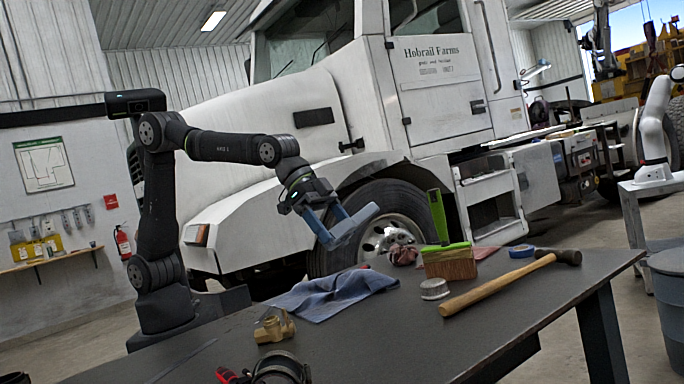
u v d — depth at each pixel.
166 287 1.336
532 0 17.510
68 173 5.834
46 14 5.828
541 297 0.877
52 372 4.055
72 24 5.984
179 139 1.121
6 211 5.464
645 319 2.485
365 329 0.930
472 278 1.090
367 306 1.072
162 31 11.834
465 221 3.256
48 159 5.725
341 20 5.097
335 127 3.380
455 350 0.744
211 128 2.966
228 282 4.435
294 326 0.983
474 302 0.915
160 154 1.210
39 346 5.128
